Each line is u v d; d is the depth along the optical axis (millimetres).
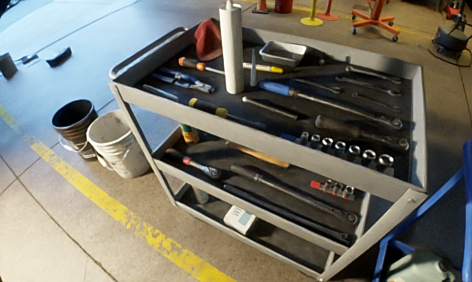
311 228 733
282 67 729
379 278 867
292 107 599
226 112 571
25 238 1248
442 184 1365
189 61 733
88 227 1300
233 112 597
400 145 476
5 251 1180
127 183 1498
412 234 1179
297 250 1015
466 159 445
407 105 587
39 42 3394
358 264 1107
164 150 970
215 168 908
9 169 1620
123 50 2816
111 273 1129
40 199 1434
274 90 631
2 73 2640
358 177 423
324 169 455
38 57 2968
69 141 1453
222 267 1140
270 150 497
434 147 1568
